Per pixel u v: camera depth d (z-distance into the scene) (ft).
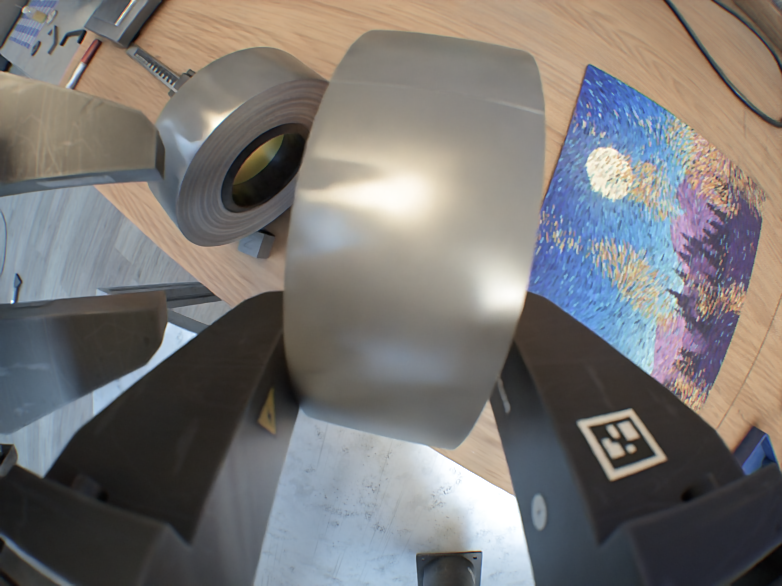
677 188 0.746
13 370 0.191
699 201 0.734
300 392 0.269
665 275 0.775
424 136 0.193
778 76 0.578
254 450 0.189
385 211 0.196
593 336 0.233
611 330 0.815
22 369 0.196
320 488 1.352
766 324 0.710
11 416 0.190
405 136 0.194
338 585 1.391
